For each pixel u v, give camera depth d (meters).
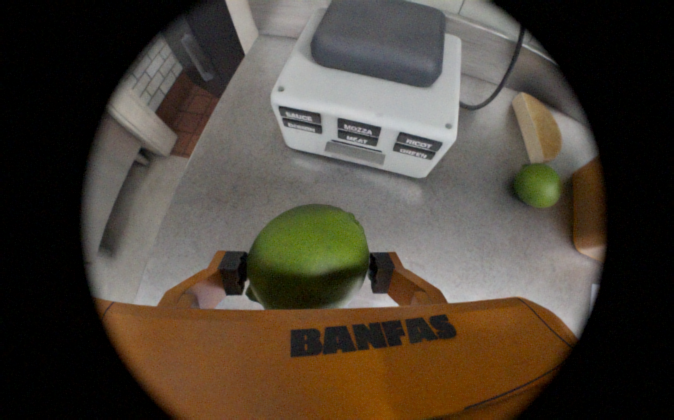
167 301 0.081
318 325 0.072
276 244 0.103
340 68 0.248
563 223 0.331
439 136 0.242
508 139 0.368
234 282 0.108
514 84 0.384
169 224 0.316
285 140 0.329
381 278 0.118
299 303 0.102
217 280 0.103
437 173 0.347
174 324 0.065
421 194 0.337
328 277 0.102
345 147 0.298
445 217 0.329
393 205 0.331
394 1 0.241
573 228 0.330
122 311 0.065
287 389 0.054
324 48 0.226
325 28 0.223
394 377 0.059
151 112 1.123
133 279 1.137
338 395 0.054
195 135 1.376
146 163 1.294
